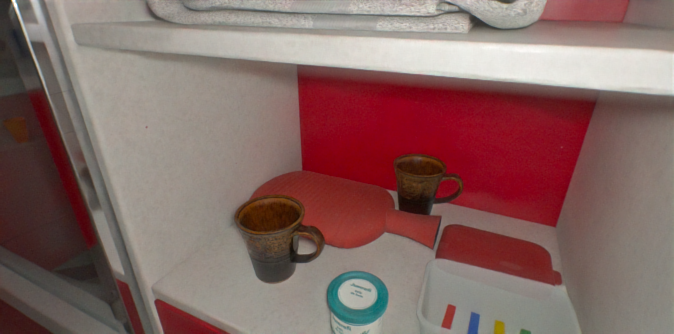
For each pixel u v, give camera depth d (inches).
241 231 16.29
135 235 16.61
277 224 19.16
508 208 23.94
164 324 18.70
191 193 19.38
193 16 11.75
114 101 14.54
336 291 15.07
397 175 22.47
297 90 27.63
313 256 17.06
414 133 24.81
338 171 29.04
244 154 23.01
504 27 9.75
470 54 7.17
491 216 24.08
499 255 19.67
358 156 27.61
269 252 16.64
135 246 16.76
